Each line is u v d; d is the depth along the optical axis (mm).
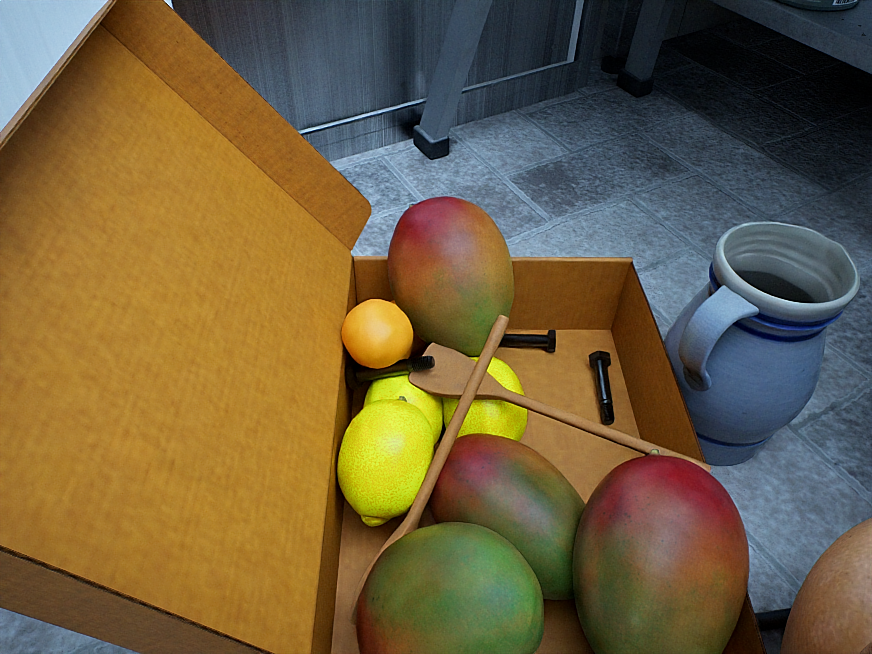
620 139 1032
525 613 401
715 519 426
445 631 404
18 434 333
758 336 526
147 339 422
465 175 958
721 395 560
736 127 1062
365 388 687
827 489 620
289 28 837
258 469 448
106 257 425
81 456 354
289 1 818
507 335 723
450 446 519
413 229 597
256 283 533
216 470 420
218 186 549
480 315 592
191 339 451
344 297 629
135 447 382
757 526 593
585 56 1105
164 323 439
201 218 515
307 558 448
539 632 408
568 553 475
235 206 556
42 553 318
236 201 560
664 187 946
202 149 554
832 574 385
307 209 642
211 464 419
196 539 387
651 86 1119
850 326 765
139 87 525
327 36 868
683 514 423
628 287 692
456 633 401
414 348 688
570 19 1047
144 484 376
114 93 499
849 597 365
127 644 325
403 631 419
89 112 470
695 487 436
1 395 335
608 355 697
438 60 973
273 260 565
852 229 888
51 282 386
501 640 398
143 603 295
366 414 531
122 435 378
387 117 976
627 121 1069
